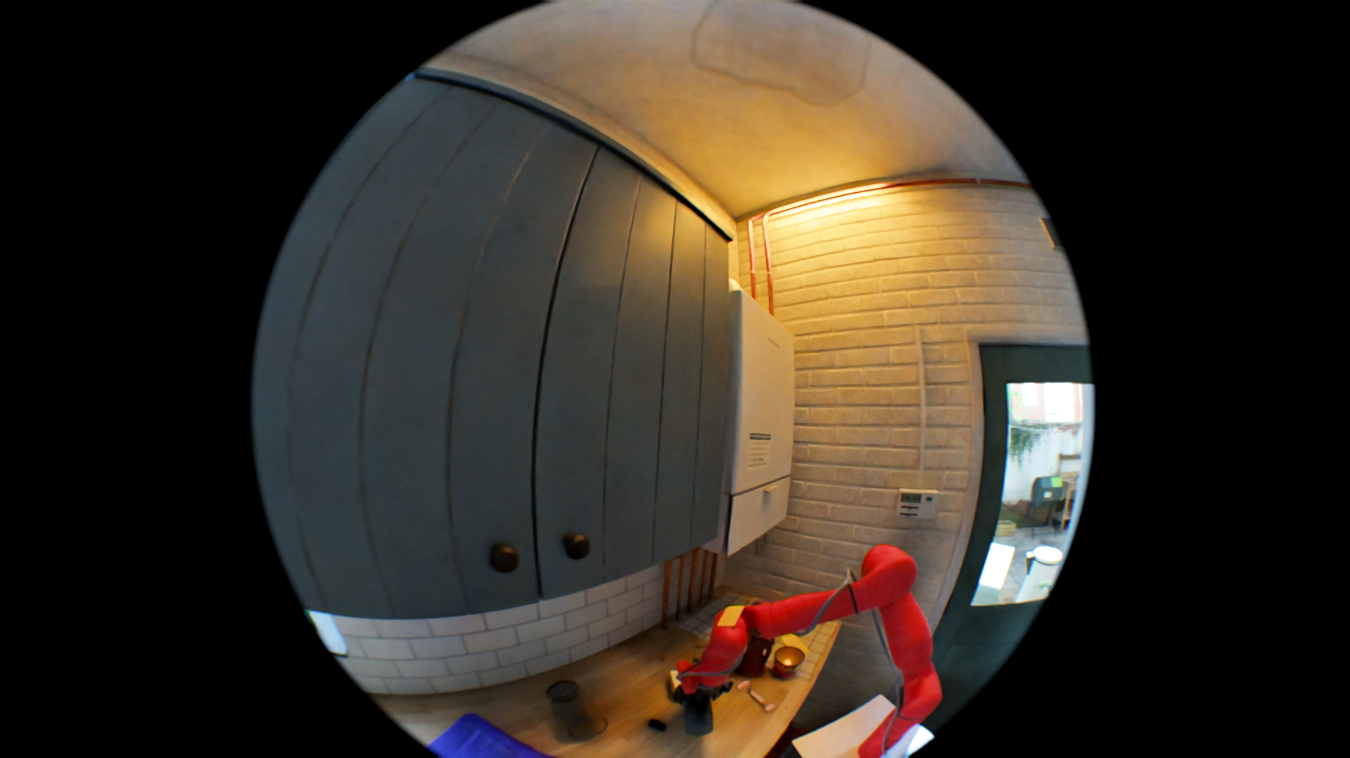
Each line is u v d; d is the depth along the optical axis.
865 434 0.858
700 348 0.516
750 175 0.997
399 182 0.129
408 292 0.175
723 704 0.443
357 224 0.106
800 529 0.981
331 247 0.088
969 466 0.552
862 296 0.886
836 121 0.552
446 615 0.178
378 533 0.143
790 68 0.374
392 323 0.166
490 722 0.239
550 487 0.301
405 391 0.182
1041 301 0.290
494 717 0.261
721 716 0.397
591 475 0.344
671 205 0.460
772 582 1.015
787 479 0.942
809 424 1.020
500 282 0.252
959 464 0.585
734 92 0.544
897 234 0.751
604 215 0.349
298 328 0.075
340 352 0.123
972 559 0.461
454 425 0.221
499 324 0.256
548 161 0.268
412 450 0.186
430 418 0.202
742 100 0.577
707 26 0.253
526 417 0.282
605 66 0.427
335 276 0.103
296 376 0.079
